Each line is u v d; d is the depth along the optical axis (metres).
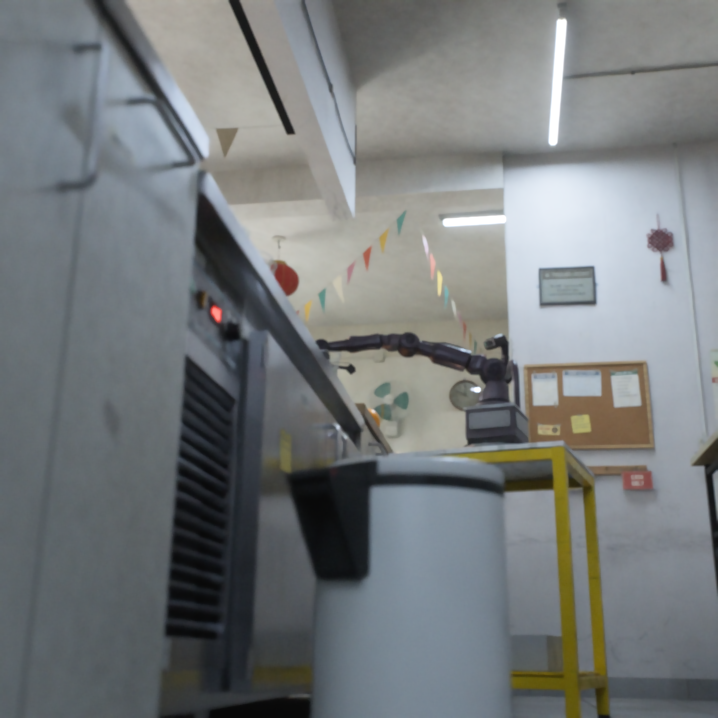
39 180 0.875
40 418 0.859
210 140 5.762
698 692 4.752
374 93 5.250
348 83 4.951
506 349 3.659
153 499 1.123
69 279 0.927
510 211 5.757
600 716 2.929
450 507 1.163
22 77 0.851
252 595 1.525
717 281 5.400
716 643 4.814
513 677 2.577
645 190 5.649
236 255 1.536
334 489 1.131
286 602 1.728
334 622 1.161
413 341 3.137
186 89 5.247
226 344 1.558
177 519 1.332
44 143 0.887
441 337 8.742
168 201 1.212
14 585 0.804
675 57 4.898
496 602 1.173
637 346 5.362
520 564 5.098
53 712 0.864
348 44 4.836
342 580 1.167
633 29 4.687
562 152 5.820
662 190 5.630
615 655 4.877
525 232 5.697
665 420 5.206
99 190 1.004
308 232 6.989
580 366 5.368
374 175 5.927
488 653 1.139
